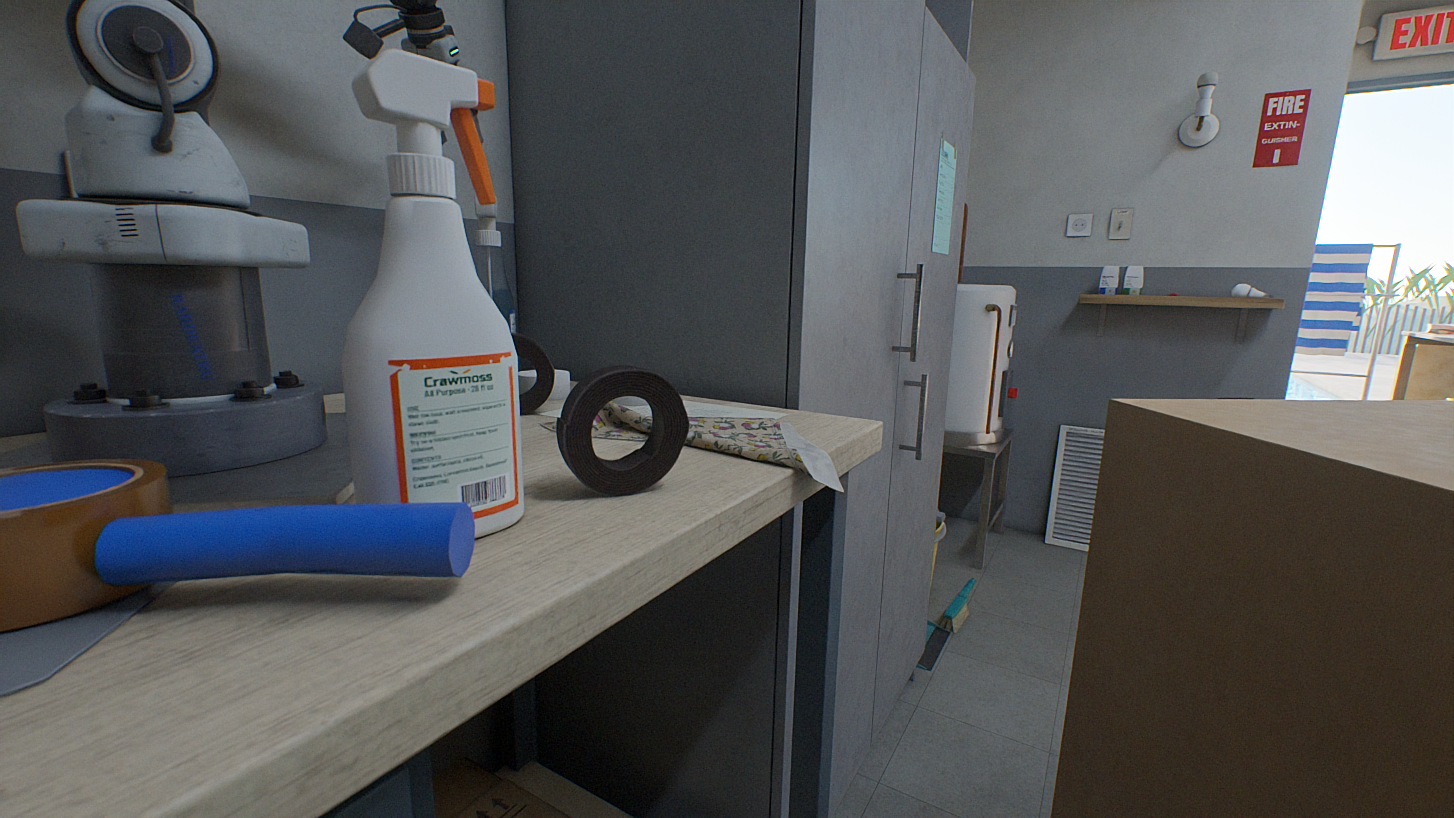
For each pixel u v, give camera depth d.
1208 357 2.397
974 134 2.690
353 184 0.831
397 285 0.338
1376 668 0.499
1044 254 2.625
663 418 0.463
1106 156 2.463
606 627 0.348
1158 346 2.472
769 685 0.928
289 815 0.215
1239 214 2.285
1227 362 2.369
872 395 1.088
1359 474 0.512
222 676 0.247
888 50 0.957
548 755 1.230
